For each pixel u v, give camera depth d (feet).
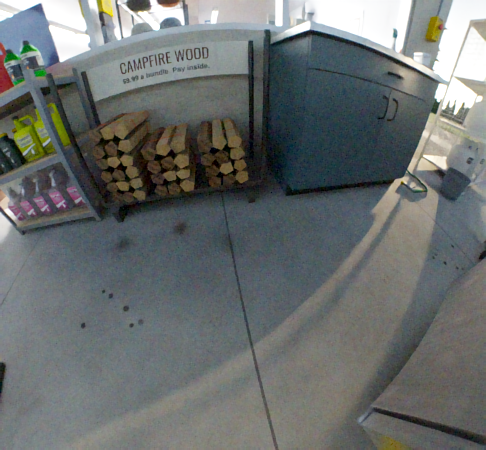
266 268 2.441
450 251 2.253
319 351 1.556
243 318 1.922
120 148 2.314
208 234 2.932
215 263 2.517
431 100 2.265
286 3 2.188
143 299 2.050
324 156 2.896
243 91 3.401
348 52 1.716
